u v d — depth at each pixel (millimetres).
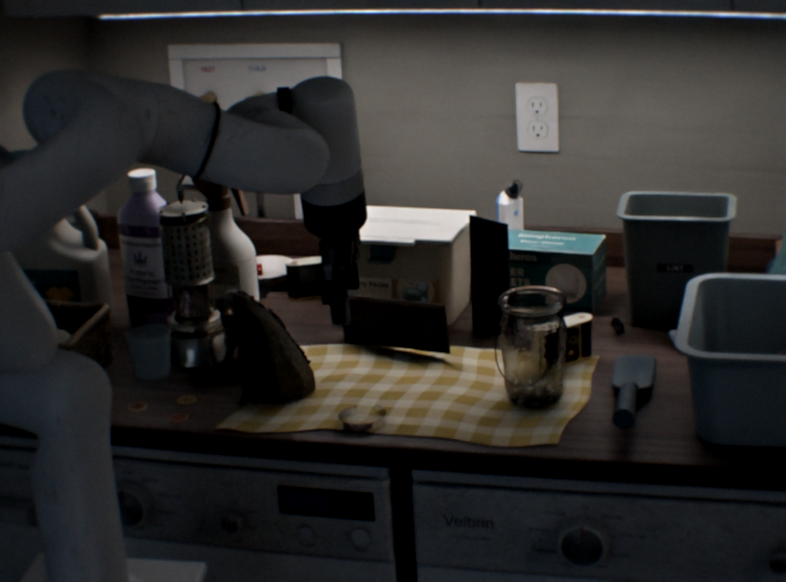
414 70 2593
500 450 1934
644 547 1943
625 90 2512
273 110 1704
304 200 1802
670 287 2247
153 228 2322
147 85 1588
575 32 2500
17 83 2484
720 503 1899
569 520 1951
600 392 2077
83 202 1490
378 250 2285
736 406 1871
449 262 2280
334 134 1736
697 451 1896
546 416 2016
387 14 2570
